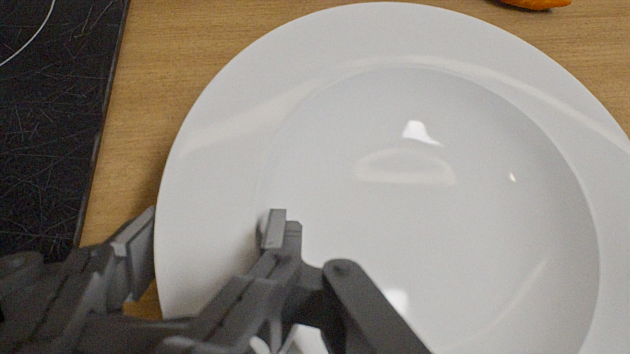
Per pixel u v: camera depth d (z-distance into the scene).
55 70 0.269
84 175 0.232
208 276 0.138
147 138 0.252
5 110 0.253
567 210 0.185
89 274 0.094
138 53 0.286
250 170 0.157
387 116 0.202
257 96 0.166
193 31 0.298
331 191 0.188
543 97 0.192
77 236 0.215
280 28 0.178
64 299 0.084
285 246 0.132
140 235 0.129
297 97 0.172
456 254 0.188
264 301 0.086
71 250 0.210
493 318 0.178
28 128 0.247
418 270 0.182
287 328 0.113
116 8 0.299
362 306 0.093
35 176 0.231
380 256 0.181
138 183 0.237
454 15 0.198
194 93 0.270
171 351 0.067
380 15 0.191
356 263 0.113
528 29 0.304
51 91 0.261
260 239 0.153
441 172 0.202
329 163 0.192
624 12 0.315
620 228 0.174
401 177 0.197
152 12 0.307
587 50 0.294
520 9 0.315
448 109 0.203
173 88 0.271
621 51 0.294
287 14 0.308
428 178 0.199
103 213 0.227
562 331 0.165
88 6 0.300
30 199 0.224
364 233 0.184
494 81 0.193
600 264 0.168
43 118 0.250
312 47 0.179
